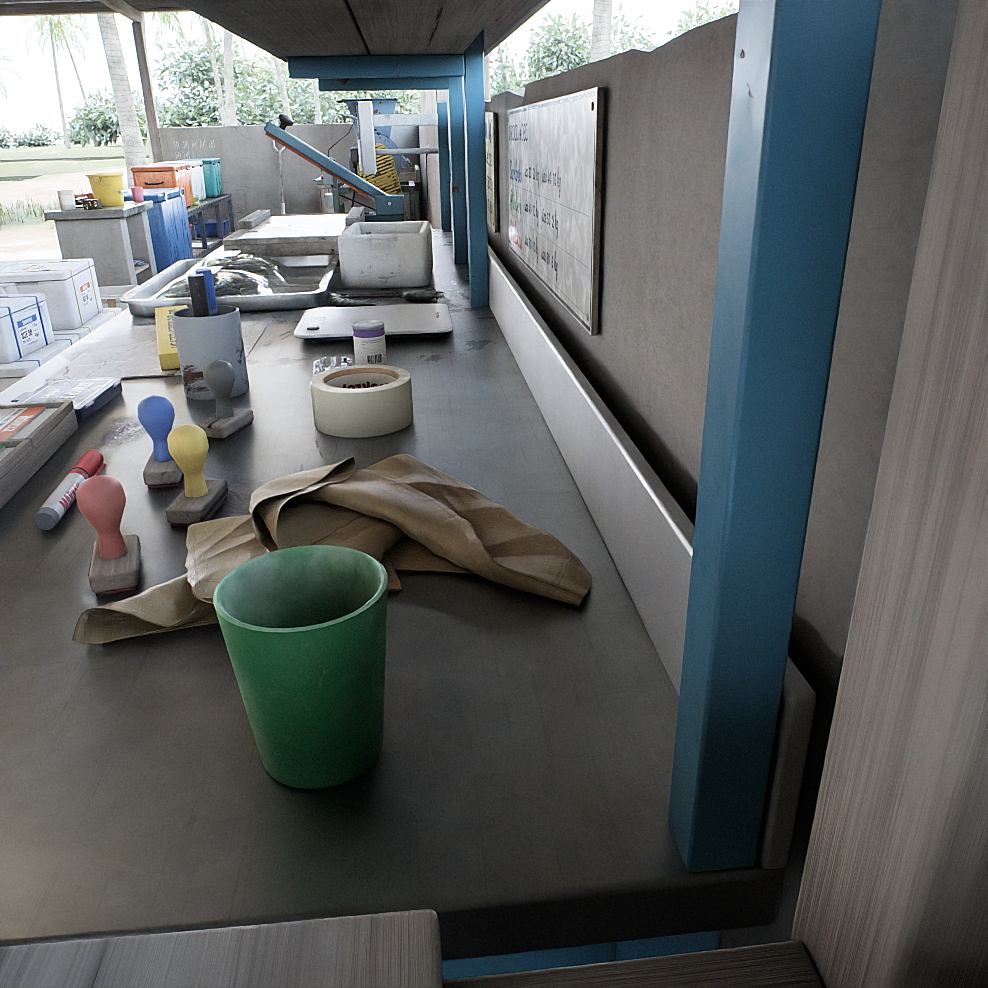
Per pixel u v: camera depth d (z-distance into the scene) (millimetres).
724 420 273
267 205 8664
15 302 2889
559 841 362
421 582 570
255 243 1831
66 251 5173
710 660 302
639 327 613
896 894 180
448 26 912
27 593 563
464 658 488
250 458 789
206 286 954
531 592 546
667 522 452
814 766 364
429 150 2455
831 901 211
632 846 358
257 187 8584
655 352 576
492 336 1227
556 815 375
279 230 1952
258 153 8455
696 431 499
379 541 589
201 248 7407
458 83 1721
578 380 692
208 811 380
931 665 163
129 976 198
